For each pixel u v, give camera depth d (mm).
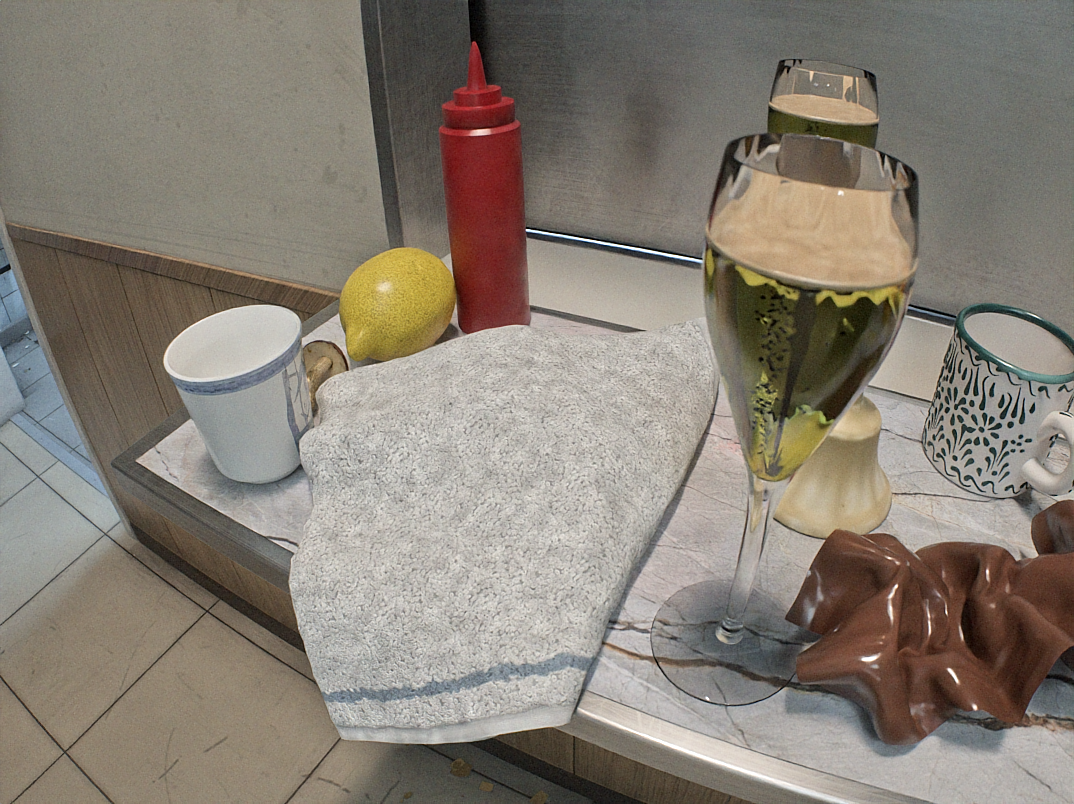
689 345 418
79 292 983
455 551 309
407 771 1067
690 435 371
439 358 407
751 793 239
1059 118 390
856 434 318
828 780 227
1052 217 428
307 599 314
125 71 651
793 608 281
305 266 665
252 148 615
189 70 601
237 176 646
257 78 565
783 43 472
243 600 1303
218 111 611
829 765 232
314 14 499
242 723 1131
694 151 558
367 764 1076
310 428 387
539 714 254
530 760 1031
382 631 296
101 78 680
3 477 1717
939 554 294
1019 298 474
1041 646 211
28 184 920
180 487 383
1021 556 306
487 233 459
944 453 359
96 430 1275
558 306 550
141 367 982
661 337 424
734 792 245
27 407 2032
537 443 333
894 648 229
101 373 1096
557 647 267
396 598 301
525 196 663
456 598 293
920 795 213
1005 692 225
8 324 2429
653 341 420
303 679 1223
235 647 1278
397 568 312
